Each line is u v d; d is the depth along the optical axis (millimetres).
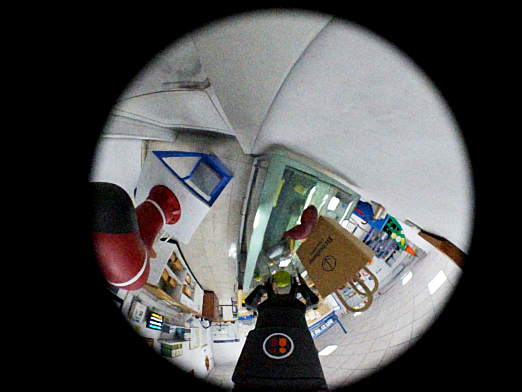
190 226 355
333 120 80
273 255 428
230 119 120
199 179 725
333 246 312
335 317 2212
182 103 148
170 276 736
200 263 1410
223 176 889
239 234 1208
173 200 270
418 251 1737
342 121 74
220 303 2749
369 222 1379
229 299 2653
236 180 1090
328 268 292
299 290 155
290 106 81
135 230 56
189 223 348
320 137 139
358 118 56
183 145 673
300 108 80
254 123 128
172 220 287
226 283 1979
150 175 189
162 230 885
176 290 736
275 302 109
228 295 2418
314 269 341
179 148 664
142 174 163
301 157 388
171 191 260
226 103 71
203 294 1664
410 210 201
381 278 3212
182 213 317
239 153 971
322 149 194
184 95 111
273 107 90
